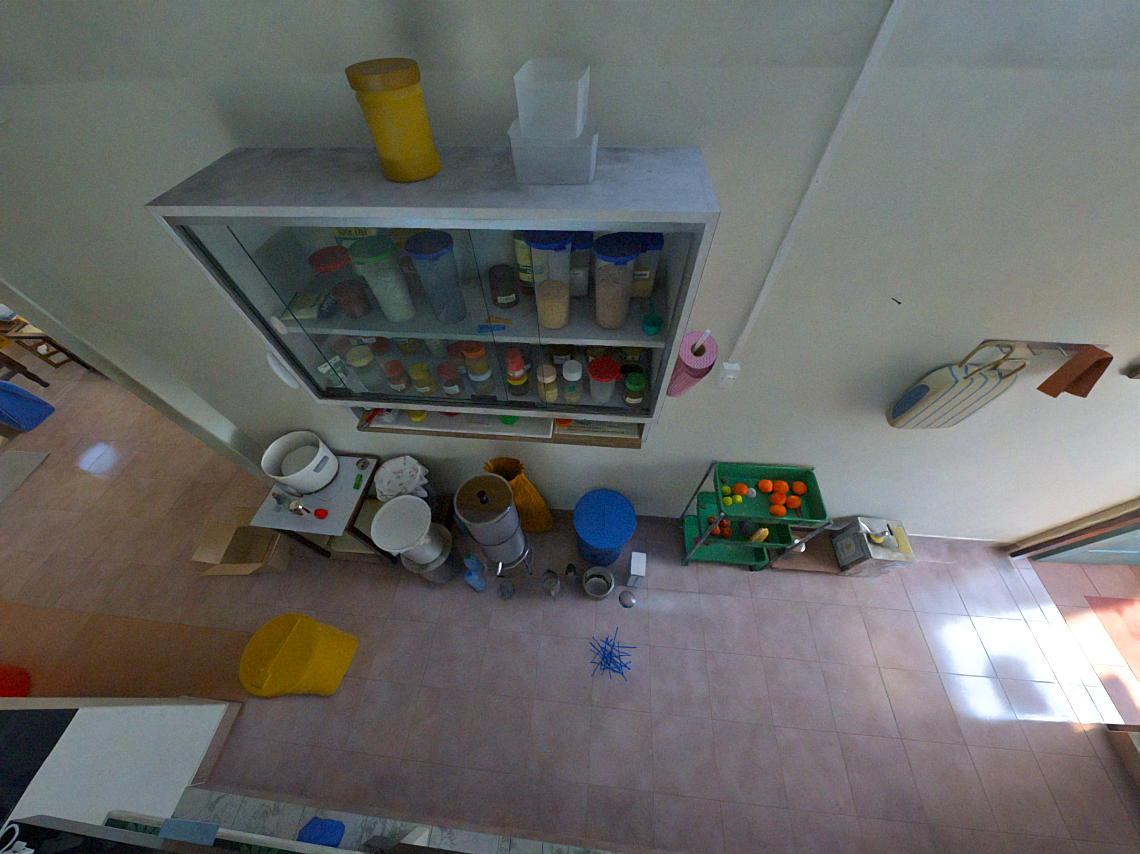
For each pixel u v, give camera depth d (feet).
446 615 7.173
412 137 2.227
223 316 4.393
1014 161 2.518
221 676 6.670
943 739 5.898
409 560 6.662
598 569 7.108
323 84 2.538
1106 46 2.049
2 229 3.683
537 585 7.449
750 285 3.462
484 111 2.585
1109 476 5.320
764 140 2.570
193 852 3.671
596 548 6.503
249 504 8.647
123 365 4.857
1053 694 6.179
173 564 7.873
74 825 3.862
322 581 7.598
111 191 3.275
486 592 7.397
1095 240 2.859
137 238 3.640
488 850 5.092
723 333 3.934
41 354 11.152
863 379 4.268
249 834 4.505
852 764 5.765
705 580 7.417
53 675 6.726
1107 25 1.987
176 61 2.498
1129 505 5.803
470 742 6.057
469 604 7.277
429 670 6.655
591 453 6.128
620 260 2.571
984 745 5.836
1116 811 5.344
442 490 7.885
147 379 5.136
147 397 5.348
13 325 12.501
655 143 2.645
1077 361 3.666
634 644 6.808
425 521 5.837
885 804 5.491
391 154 2.272
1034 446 4.940
